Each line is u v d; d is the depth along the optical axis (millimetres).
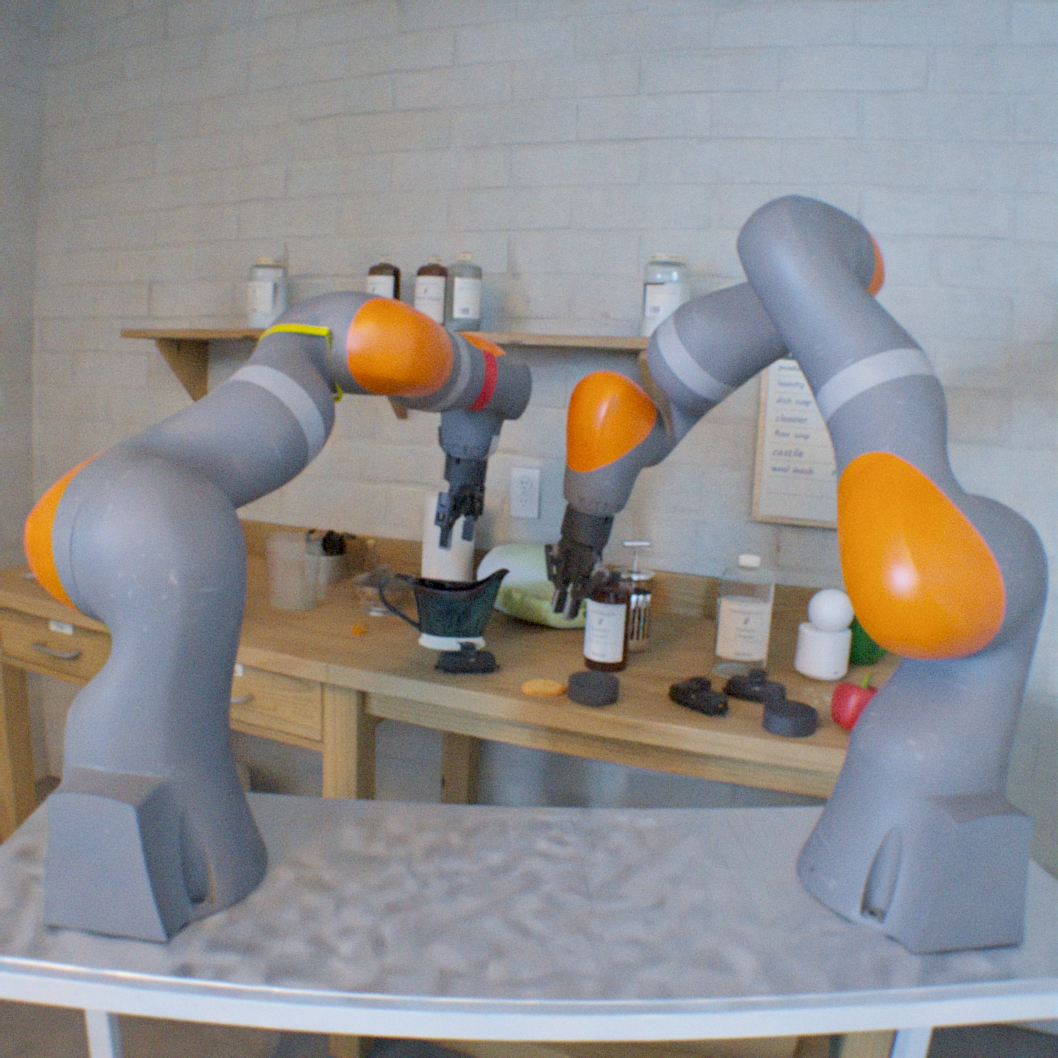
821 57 1666
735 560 1840
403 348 1066
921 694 867
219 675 821
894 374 888
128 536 750
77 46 2365
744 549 1831
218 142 2206
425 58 1975
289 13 2096
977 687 837
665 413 1309
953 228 1615
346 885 879
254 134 2164
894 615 789
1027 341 1587
